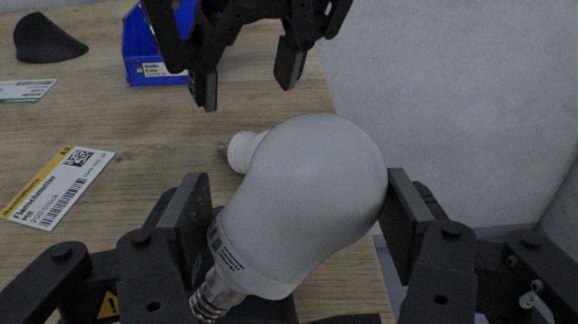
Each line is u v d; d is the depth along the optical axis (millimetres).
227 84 456
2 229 280
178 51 203
